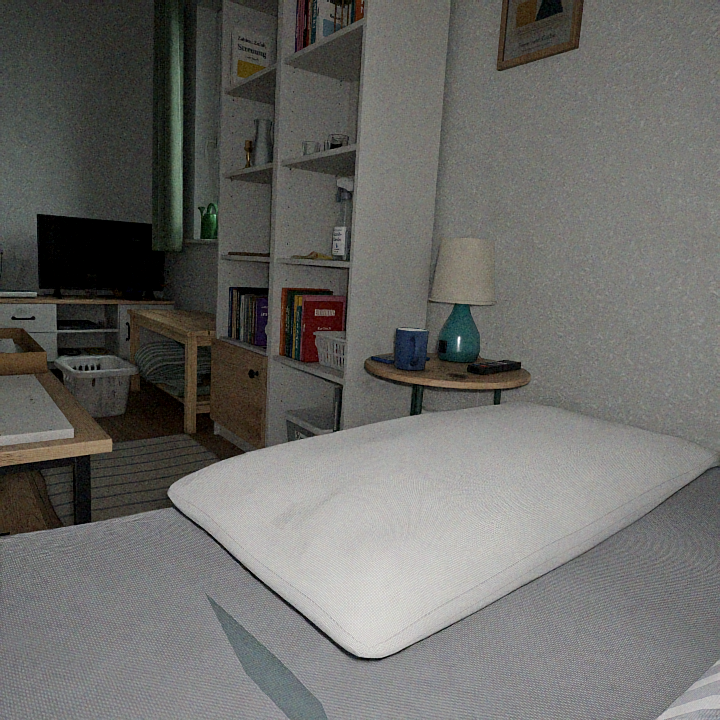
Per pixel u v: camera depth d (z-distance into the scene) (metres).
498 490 0.621
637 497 0.739
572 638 0.542
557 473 0.684
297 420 2.055
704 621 0.588
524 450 0.725
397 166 1.697
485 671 0.487
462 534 0.543
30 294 3.297
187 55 3.487
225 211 2.428
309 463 0.683
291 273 2.094
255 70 2.364
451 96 1.758
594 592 0.632
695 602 0.619
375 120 1.626
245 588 0.590
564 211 1.463
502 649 0.517
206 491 0.656
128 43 3.695
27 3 3.354
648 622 0.584
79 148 3.631
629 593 0.633
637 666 0.510
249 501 0.618
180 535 0.691
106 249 3.559
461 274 1.484
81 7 3.513
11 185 3.454
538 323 1.542
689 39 1.206
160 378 2.931
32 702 0.427
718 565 0.696
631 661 0.516
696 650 0.544
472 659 0.501
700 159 1.200
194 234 3.541
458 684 0.471
